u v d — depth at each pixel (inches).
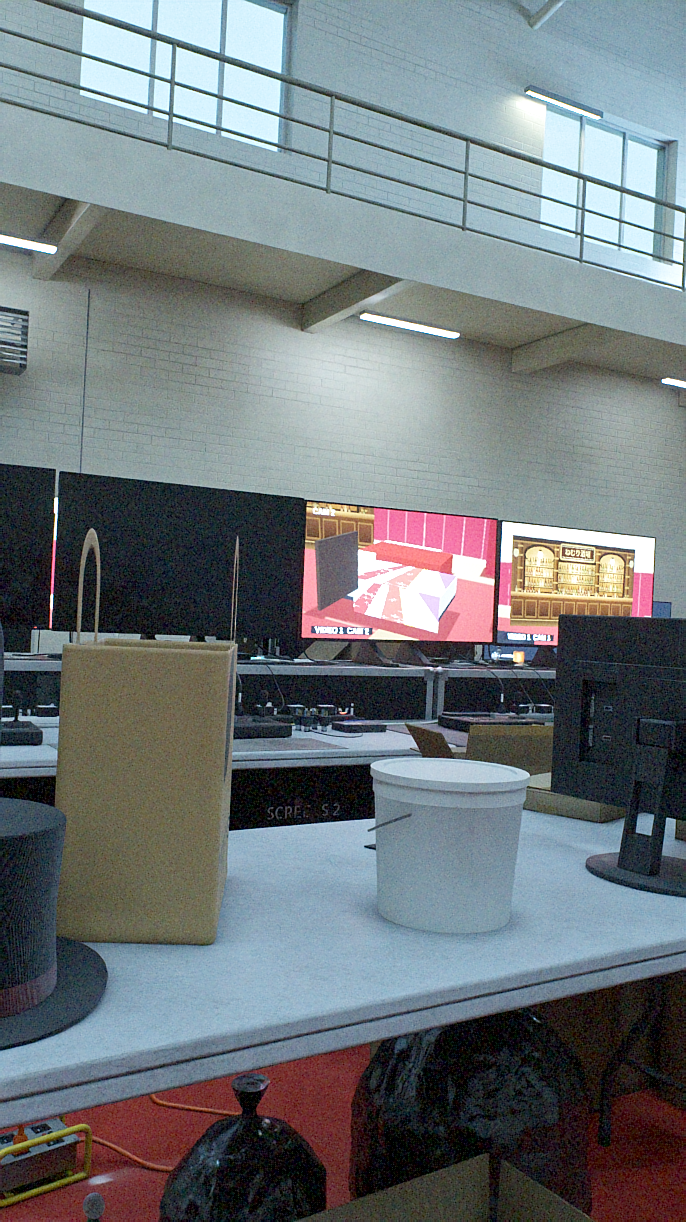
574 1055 72.79
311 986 41.12
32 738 106.85
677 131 563.36
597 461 538.50
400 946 46.70
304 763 112.65
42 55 397.09
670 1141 87.75
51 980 38.63
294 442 452.27
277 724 123.69
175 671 45.53
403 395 479.49
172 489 147.65
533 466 517.74
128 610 144.67
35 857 37.01
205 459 432.10
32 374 396.99
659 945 49.28
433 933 48.88
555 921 51.83
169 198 331.98
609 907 54.92
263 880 57.16
